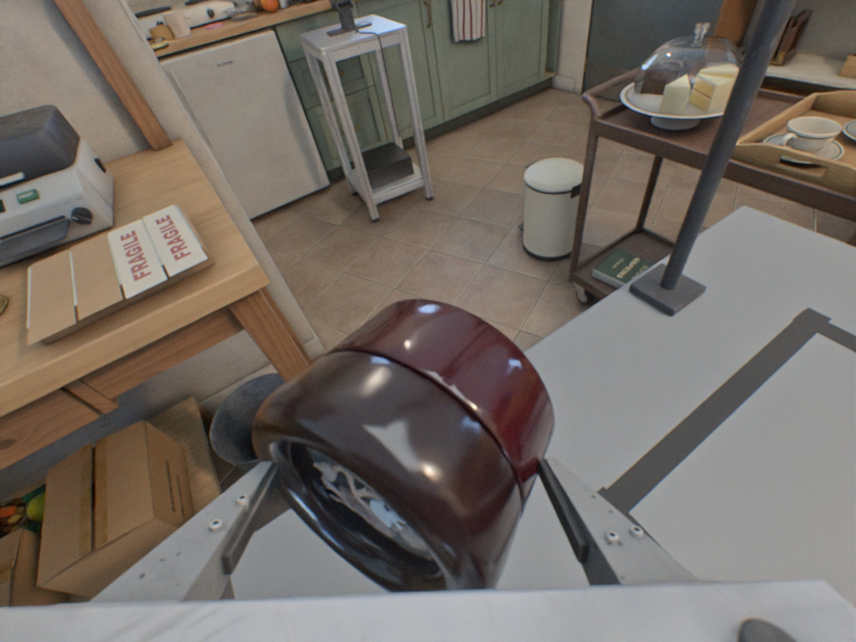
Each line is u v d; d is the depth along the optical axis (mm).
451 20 2388
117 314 511
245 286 555
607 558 81
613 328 453
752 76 301
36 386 472
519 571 307
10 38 720
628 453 356
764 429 355
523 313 1595
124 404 1235
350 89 2268
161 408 1318
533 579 302
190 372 1305
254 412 1212
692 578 77
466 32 2401
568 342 448
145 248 551
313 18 1982
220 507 94
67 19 714
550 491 109
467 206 2180
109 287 498
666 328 443
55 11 733
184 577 74
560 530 322
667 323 448
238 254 568
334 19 2036
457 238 1991
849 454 332
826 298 443
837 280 458
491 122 2889
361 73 2262
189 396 1354
